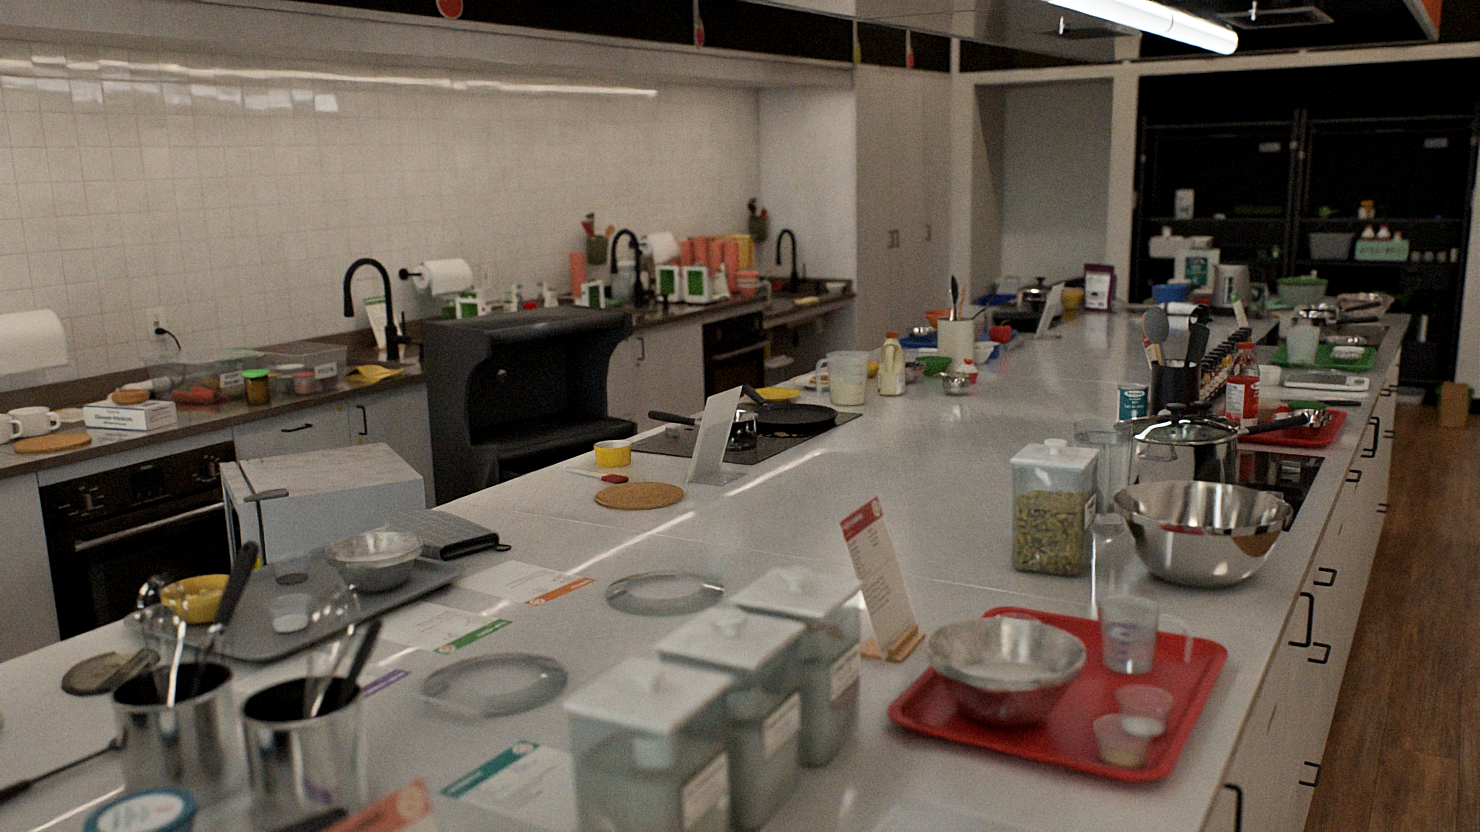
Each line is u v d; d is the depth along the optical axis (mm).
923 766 1480
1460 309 7991
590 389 4516
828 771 1473
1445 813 3130
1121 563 2172
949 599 2019
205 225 4439
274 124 4654
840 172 7533
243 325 4611
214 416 3811
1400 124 7967
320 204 4869
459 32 4544
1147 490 2203
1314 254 7890
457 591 2112
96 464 3474
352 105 4965
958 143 8780
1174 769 1461
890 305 8115
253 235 4615
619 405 5610
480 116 5600
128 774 1410
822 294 7547
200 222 4421
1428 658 4046
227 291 4540
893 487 2688
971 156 8751
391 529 2371
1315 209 8306
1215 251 6707
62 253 4004
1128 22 3973
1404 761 3390
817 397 3677
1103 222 9065
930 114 8418
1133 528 2050
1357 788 3255
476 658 1829
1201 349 3084
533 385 4509
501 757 1525
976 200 8911
